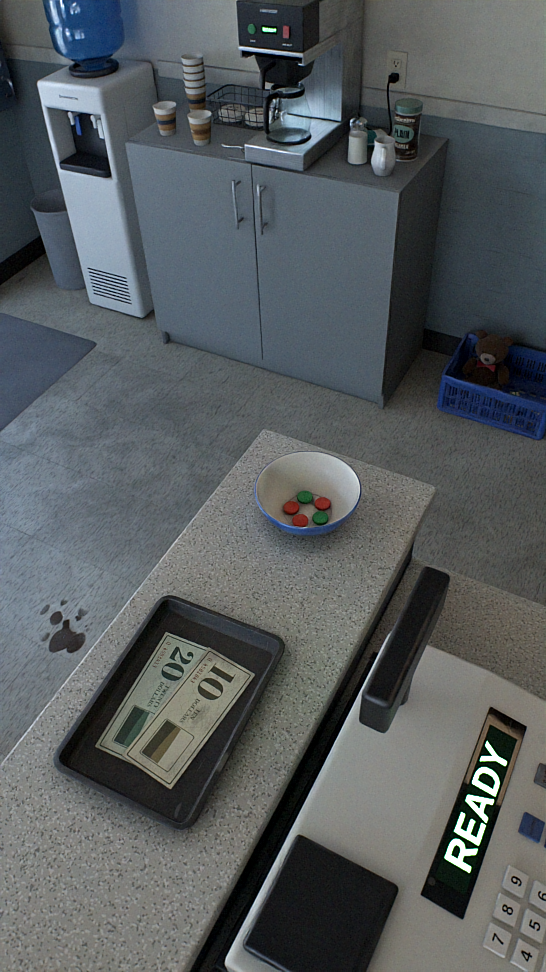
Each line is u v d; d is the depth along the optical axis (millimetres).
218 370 2954
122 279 3092
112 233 2939
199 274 2709
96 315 3265
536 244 2478
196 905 671
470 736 755
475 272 2661
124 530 2391
